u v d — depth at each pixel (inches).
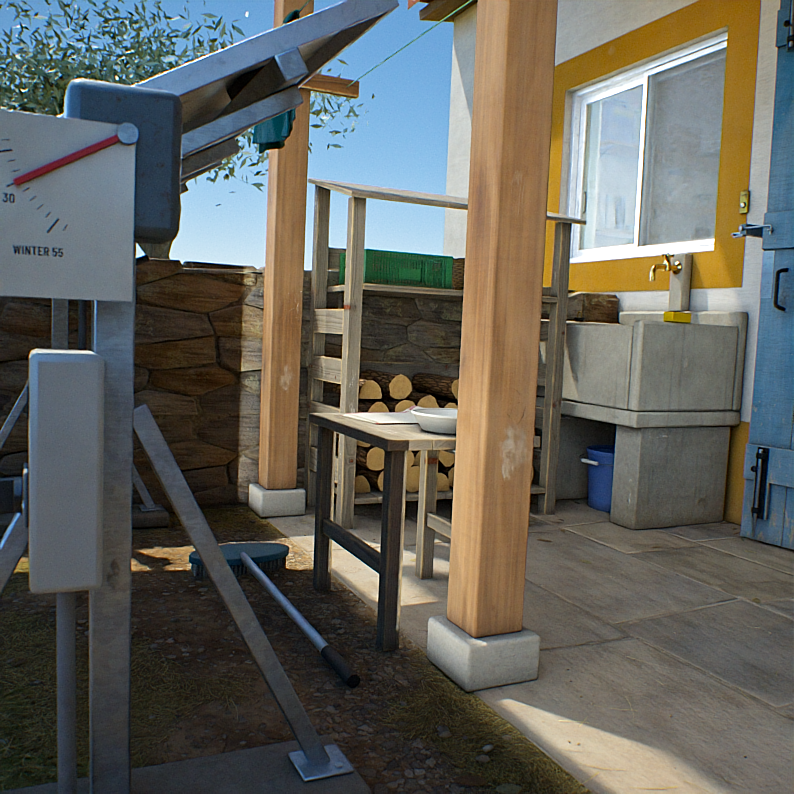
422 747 53.99
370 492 116.69
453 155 209.38
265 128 96.66
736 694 63.77
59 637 36.20
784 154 109.06
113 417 39.59
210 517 115.50
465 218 203.63
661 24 140.30
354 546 76.77
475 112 63.26
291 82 46.09
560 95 167.27
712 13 129.64
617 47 150.94
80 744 51.99
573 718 58.76
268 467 116.94
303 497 118.47
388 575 69.19
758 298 121.87
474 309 63.36
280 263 114.73
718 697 63.12
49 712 55.99
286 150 113.48
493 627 63.93
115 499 40.01
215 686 61.54
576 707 60.57
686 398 119.23
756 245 122.18
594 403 123.67
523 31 59.82
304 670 65.35
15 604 76.78
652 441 118.18
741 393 124.27
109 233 35.19
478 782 49.61
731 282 126.53
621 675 66.73
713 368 121.04
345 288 110.01
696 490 123.07
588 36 158.91
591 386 124.22
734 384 123.61
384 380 117.60
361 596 84.20
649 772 51.61
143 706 57.71
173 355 115.88
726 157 127.32
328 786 45.18
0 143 32.98
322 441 83.95
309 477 124.08
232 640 70.85
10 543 38.56
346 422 78.22
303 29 45.32
